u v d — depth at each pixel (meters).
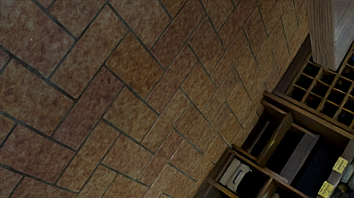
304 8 2.341
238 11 1.731
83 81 1.197
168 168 1.880
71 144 1.278
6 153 1.075
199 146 2.035
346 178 1.997
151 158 1.719
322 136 2.345
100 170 1.466
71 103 1.198
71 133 1.256
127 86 1.375
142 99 1.476
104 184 1.527
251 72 2.128
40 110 1.111
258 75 2.222
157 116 1.603
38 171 1.210
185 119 1.793
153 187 1.851
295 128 2.430
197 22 1.525
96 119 1.321
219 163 2.310
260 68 2.201
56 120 1.179
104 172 1.491
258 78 2.242
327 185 1.976
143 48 1.347
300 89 2.461
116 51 1.251
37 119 1.117
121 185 1.626
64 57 1.099
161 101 1.577
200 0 1.478
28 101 1.062
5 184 1.120
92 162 1.407
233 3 1.672
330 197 1.977
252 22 1.881
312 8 0.461
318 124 2.192
